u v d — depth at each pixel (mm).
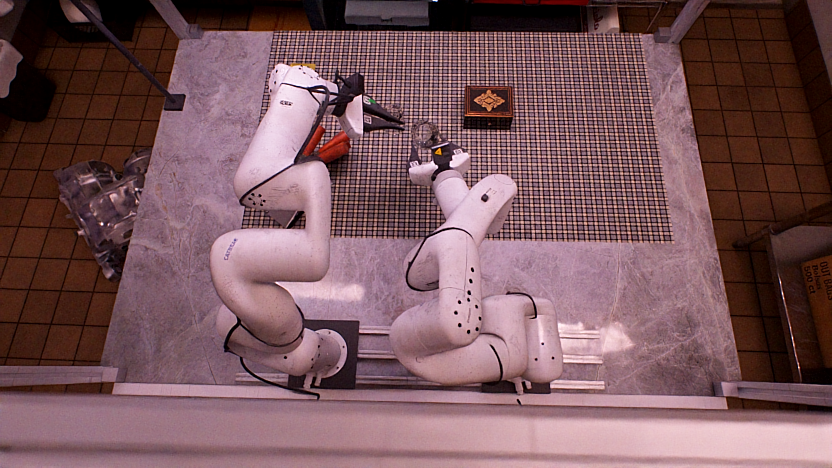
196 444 156
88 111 2325
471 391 1128
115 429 158
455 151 1044
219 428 157
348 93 911
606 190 1293
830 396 841
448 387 1129
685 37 2422
